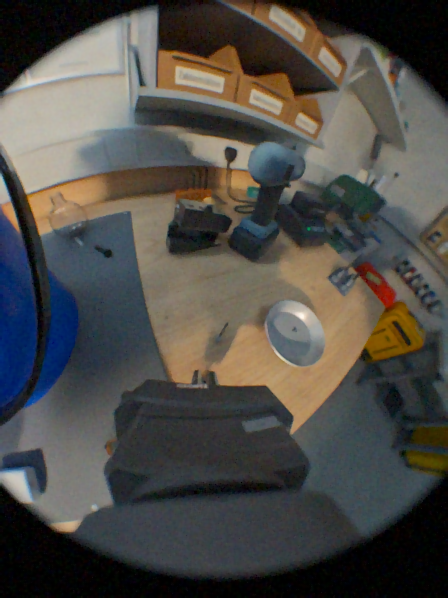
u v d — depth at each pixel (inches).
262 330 8.38
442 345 18.81
